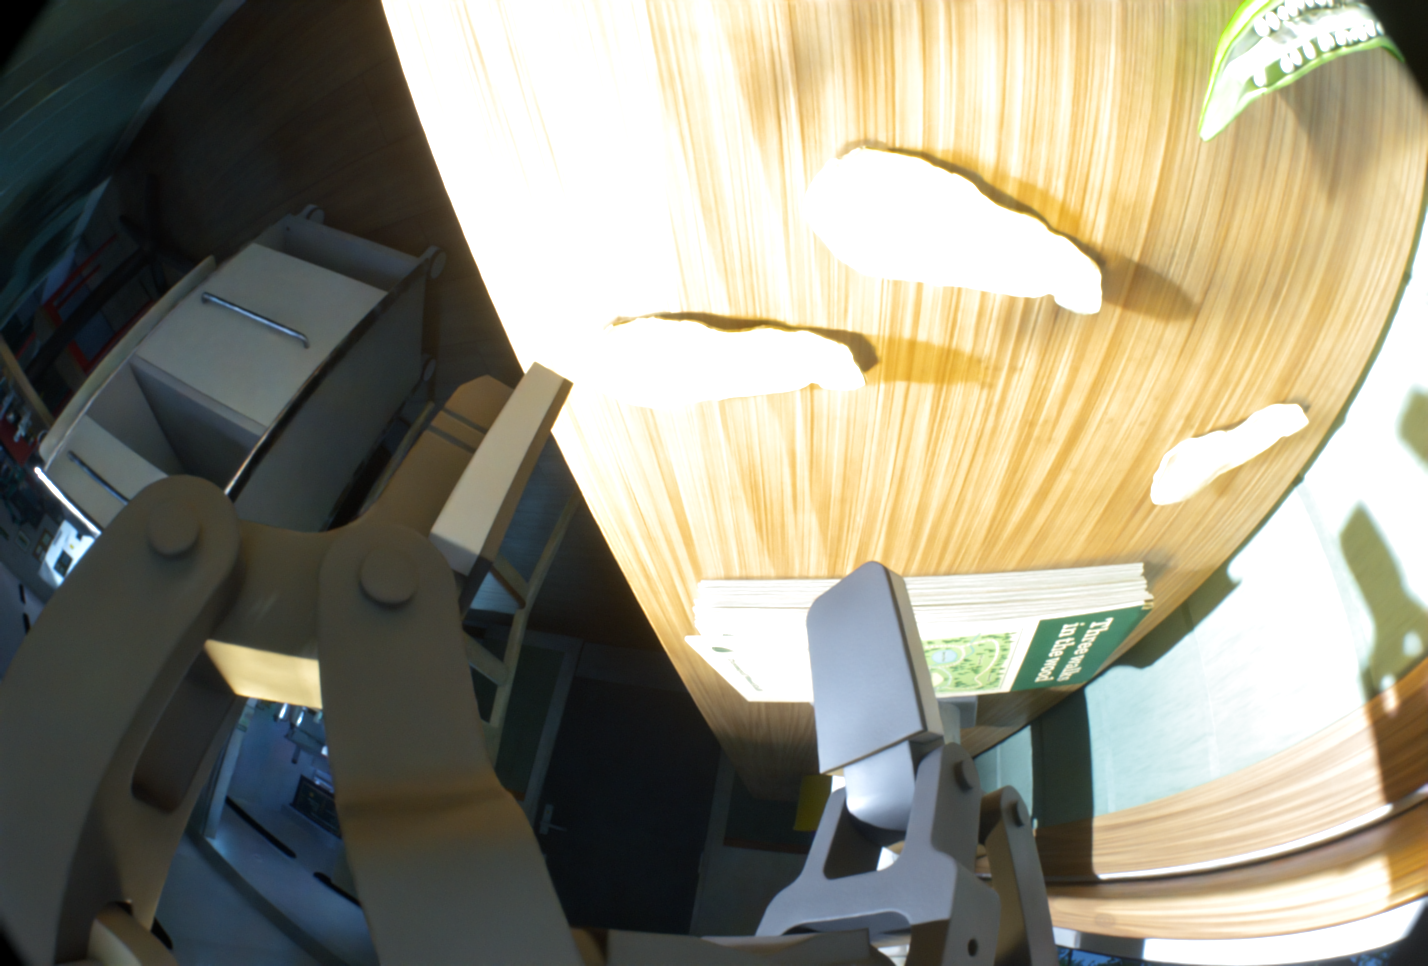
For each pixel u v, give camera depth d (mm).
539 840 2009
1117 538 164
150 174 646
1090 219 82
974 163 81
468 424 59
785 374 133
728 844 1924
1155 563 171
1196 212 68
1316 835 56
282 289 690
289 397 617
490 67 78
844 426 149
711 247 111
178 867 1338
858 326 121
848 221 94
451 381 1280
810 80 76
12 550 2731
